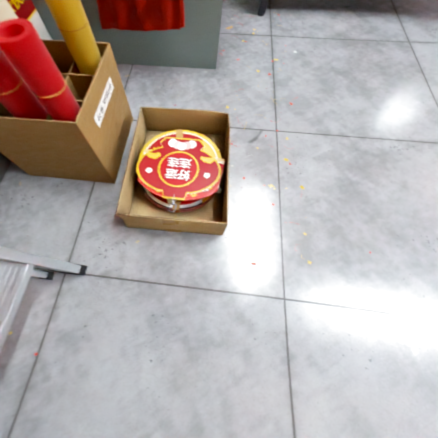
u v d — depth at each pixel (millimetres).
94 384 716
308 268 843
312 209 939
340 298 800
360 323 768
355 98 1187
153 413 686
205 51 1216
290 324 770
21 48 504
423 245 870
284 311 786
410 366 722
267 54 1346
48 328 781
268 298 804
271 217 928
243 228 912
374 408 685
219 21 1078
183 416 682
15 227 934
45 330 779
